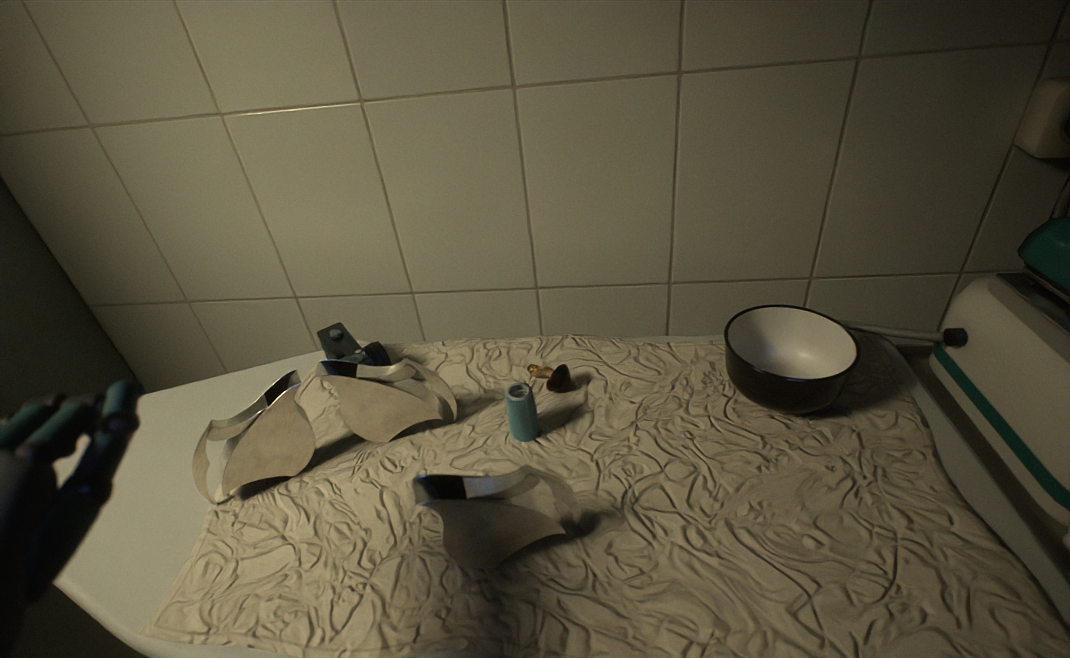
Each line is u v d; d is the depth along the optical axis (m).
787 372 0.608
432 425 0.613
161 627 0.450
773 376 0.517
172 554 0.508
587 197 0.741
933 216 0.709
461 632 0.422
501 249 0.800
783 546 0.452
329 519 0.522
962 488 0.480
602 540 0.474
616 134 0.688
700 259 0.778
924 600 0.405
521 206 0.758
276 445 0.542
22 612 0.231
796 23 0.599
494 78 0.663
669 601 0.425
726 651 0.391
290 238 0.824
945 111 0.636
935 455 0.510
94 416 0.299
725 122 0.667
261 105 0.710
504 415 0.615
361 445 0.599
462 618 0.430
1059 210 0.581
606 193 0.735
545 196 0.746
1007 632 0.381
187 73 0.695
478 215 0.772
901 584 0.417
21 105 0.741
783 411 0.545
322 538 0.505
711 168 0.702
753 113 0.658
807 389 0.515
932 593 0.409
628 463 0.541
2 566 0.228
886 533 0.452
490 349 0.718
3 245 0.810
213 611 0.456
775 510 0.480
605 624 0.415
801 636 0.394
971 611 0.395
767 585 0.427
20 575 0.233
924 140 0.657
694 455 0.540
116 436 0.289
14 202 0.828
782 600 0.416
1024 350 0.499
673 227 0.754
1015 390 0.505
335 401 0.664
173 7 0.651
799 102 0.646
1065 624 0.381
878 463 0.509
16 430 0.275
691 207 0.735
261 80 0.691
